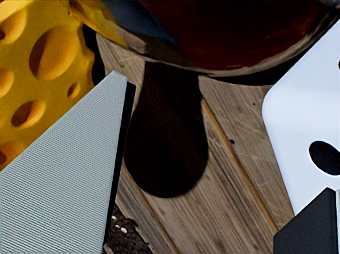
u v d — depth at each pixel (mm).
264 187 510
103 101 132
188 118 518
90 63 529
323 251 142
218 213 559
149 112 541
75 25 508
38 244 105
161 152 560
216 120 506
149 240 644
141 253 657
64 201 113
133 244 657
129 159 592
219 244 582
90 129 126
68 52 514
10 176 110
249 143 494
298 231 152
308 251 146
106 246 698
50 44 501
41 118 514
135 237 650
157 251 647
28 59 490
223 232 569
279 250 156
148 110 541
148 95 531
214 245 587
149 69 514
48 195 112
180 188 572
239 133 494
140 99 539
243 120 484
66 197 113
